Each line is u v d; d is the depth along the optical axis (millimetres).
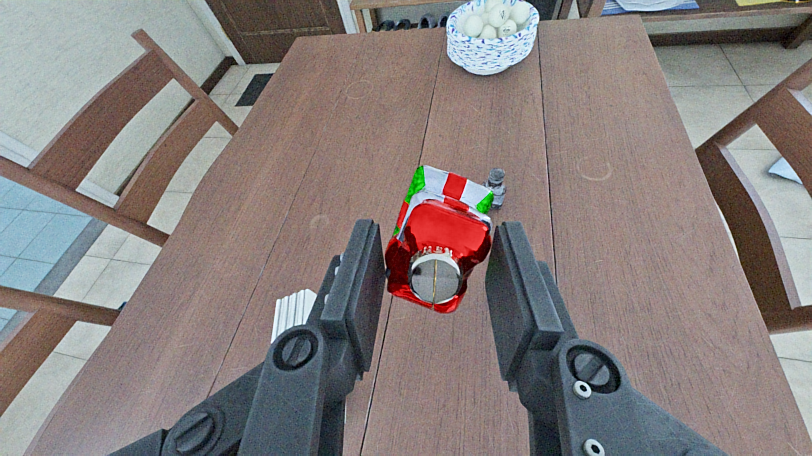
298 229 460
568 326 67
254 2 1843
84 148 514
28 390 1181
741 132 530
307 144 559
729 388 284
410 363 338
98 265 1459
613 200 404
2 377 435
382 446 303
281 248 447
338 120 582
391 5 1451
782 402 274
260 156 562
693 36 1583
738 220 518
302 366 59
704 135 1311
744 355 296
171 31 1836
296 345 62
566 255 375
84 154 513
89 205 509
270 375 55
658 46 1655
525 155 467
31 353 460
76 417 364
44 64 1312
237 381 60
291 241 450
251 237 466
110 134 554
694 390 288
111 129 556
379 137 539
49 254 1549
